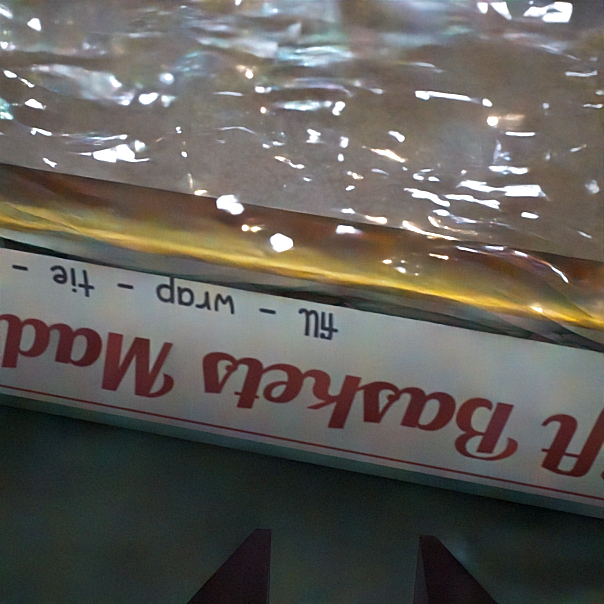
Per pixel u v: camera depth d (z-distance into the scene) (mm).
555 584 455
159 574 454
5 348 486
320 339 455
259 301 452
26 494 476
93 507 473
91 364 481
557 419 452
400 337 448
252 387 472
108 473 484
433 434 466
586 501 468
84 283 463
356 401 466
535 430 456
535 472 466
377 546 464
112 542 463
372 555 462
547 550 465
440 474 475
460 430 463
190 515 471
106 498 476
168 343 469
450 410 459
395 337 449
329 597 449
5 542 462
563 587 454
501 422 458
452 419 461
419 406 461
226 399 477
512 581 456
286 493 479
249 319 457
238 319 458
